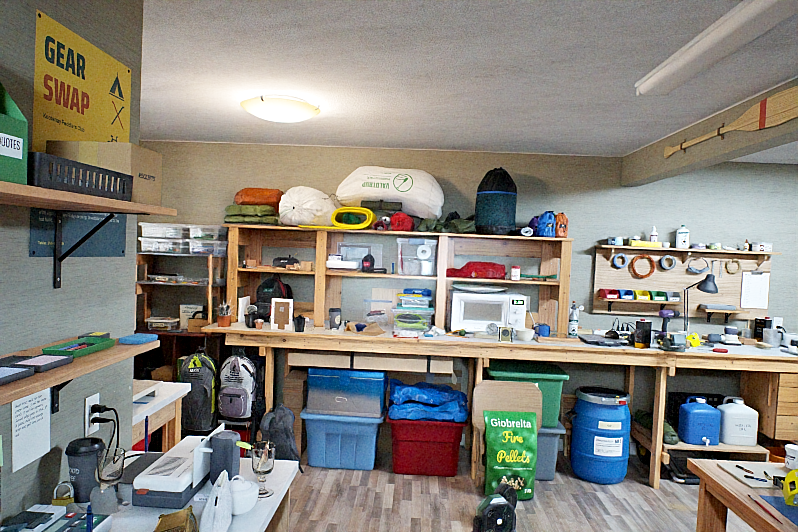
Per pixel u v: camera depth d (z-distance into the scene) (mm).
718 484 1824
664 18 1916
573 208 4607
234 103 3370
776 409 3885
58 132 1477
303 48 2372
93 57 1617
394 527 3268
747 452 3925
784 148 3967
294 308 4716
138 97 1887
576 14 1919
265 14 2032
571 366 4653
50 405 1496
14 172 955
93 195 1196
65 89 1497
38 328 1436
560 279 4221
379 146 4613
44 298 1454
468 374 4596
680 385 4620
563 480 4052
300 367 4753
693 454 4624
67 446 1578
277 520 1862
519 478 3670
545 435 3997
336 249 4682
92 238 1656
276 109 3133
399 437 4003
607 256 4568
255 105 3128
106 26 1677
